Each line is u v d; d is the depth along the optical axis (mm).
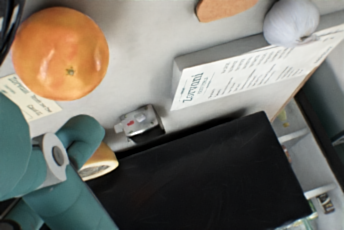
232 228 504
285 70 429
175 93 376
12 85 286
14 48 207
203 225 505
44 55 201
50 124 381
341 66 1953
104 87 346
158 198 519
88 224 92
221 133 558
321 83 2094
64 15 207
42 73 206
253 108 606
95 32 217
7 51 137
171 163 539
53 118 370
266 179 531
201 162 540
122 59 310
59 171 82
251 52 349
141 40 293
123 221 506
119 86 355
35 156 74
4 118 57
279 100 618
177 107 416
